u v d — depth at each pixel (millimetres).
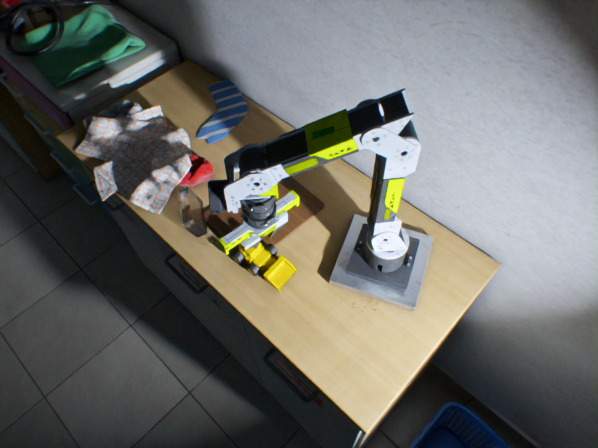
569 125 761
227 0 1225
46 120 1680
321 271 1076
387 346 968
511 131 849
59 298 2000
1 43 1575
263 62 1286
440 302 1024
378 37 935
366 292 1023
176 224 1164
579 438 1330
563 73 716
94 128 1309
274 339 983
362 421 884
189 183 1214
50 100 1452
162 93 1463
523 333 1208
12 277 2066
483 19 753
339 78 1099
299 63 1173
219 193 796
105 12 1590
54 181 2392
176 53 1589
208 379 1782
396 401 1344
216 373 1795
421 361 948
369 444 1637
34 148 2233
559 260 961
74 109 1423
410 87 957
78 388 1774
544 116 783
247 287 1056
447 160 1012
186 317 1934
